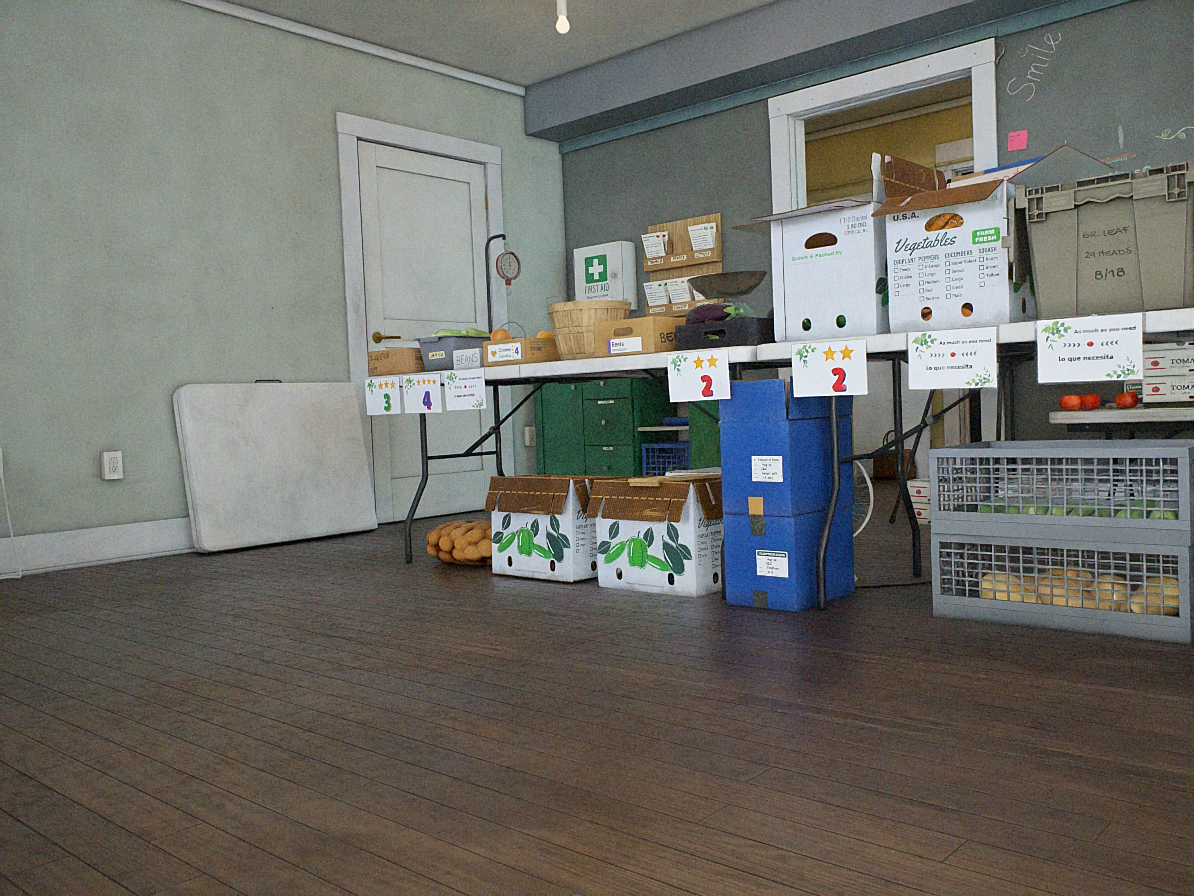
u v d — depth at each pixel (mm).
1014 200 2368
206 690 2246
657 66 5574
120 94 4454
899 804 1466
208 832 1469
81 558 4299
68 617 3181
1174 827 1356
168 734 1940
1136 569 3248
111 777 1717
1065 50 4494
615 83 5776
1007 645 2350
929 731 1776
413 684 2223
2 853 1428
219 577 3867
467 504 5909
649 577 3184
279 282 5018
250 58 4914
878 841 1348
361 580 3657
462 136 5902
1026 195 2358
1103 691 1968
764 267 5566
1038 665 2170
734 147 5653
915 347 2520
